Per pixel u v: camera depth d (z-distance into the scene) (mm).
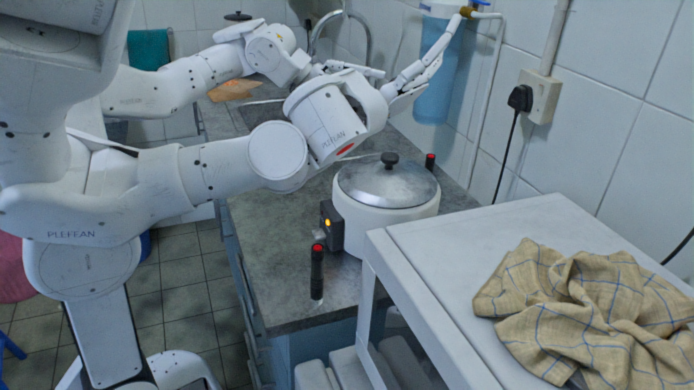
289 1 2045
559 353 445
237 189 573
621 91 726
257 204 1079
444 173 1254
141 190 537
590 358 421
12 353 1631
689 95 625
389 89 627
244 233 982
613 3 710
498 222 662
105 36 413
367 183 877
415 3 1262
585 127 801
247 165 556
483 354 461
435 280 551
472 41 1058
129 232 557
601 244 629
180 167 550
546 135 891
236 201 1086
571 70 811
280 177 554
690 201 647
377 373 678
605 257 524
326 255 934
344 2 1171
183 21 1926
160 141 2164
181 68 851
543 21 850
